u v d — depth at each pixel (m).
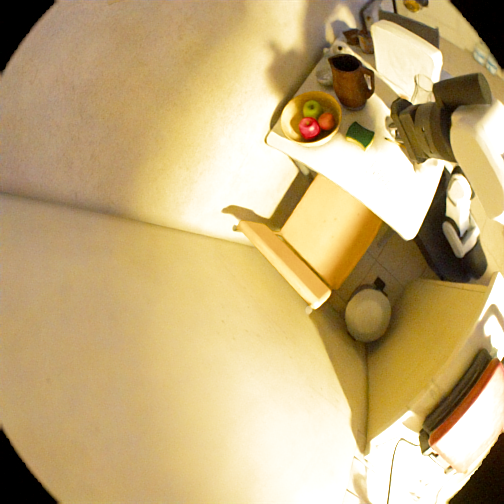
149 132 0.417
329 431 0.298
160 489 0.090
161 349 0.276
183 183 0.603
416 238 0.834
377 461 0.211
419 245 0.833
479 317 0.172
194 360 0.303
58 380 0.106
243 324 0.487
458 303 0.294
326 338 0.724
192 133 0.513
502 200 0.050
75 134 0.260
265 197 0.980
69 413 0.089
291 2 0.328
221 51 0.382
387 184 0.453
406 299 0.790
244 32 0.367
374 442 0.266
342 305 1.159
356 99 0.443
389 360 0.545
